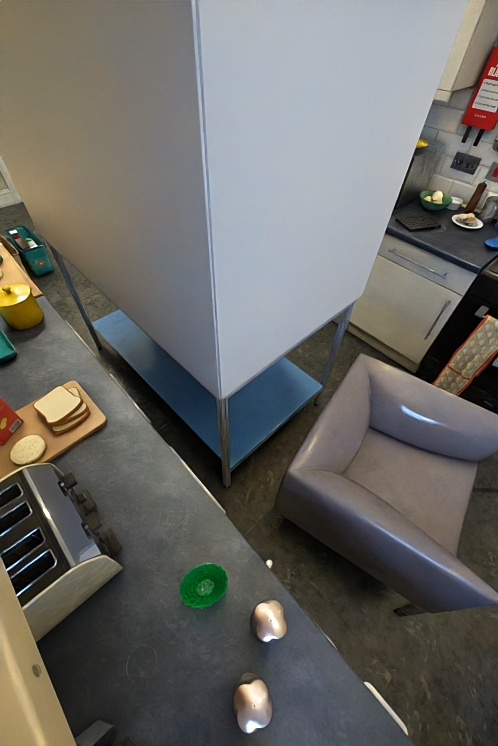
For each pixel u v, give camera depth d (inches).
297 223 32.81
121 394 42.52
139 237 34.86
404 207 80.69
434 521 49.84
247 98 21.24
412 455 56.64
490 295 66.35
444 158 79.86
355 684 25.80
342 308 55.57
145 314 46.66
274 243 32.03
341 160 31.98
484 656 54.74
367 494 44.07
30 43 29.90
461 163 77.03
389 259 78.68
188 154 22.48
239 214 26.57
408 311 82.00
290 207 30.61
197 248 27.88
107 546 29.70
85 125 30.56
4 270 57.44
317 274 42.09
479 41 60.25
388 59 28.49
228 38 18.35
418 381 54.97
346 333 103.42
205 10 16.81
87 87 27.02
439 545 40.16
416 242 71.22
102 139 29.68
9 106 42.04
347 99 27.75
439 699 51.26
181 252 30.17
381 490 52.22
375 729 24.29
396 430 56.83
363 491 44.40
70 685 25.21
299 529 66.30
